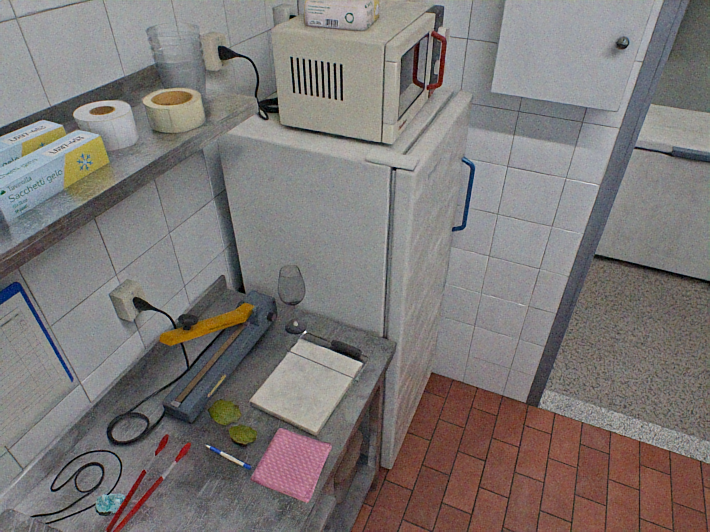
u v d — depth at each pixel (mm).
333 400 1361
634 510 2053
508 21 1377
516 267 2013
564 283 1970
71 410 1260
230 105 1131
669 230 3035
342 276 1524
